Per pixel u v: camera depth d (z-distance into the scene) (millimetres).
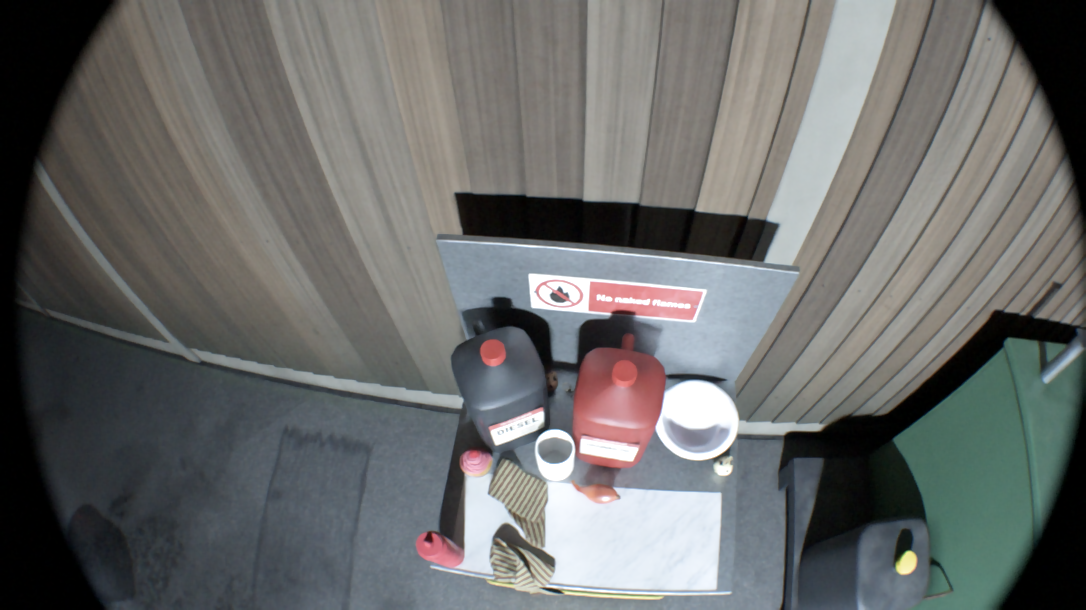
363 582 1518
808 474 1555
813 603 1166
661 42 616
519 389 808
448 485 956
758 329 889
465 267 845
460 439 1014
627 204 910
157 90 699
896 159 685
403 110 770
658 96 697
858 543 1036
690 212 904
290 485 1724
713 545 865
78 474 1603
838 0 483
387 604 1474
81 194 989
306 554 1563
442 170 887
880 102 606
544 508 918
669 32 600
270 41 645
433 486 1746
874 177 730
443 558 748
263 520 1626
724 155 772
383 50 675
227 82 709
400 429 1877
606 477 961
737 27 569
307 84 725
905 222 798
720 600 1459
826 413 1582
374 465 1789
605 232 977
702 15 569
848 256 917
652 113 726
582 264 801
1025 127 502
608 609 1473
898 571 926
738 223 906
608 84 695
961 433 1004
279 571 1509
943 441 1090
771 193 821
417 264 1139
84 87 640
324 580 1508
